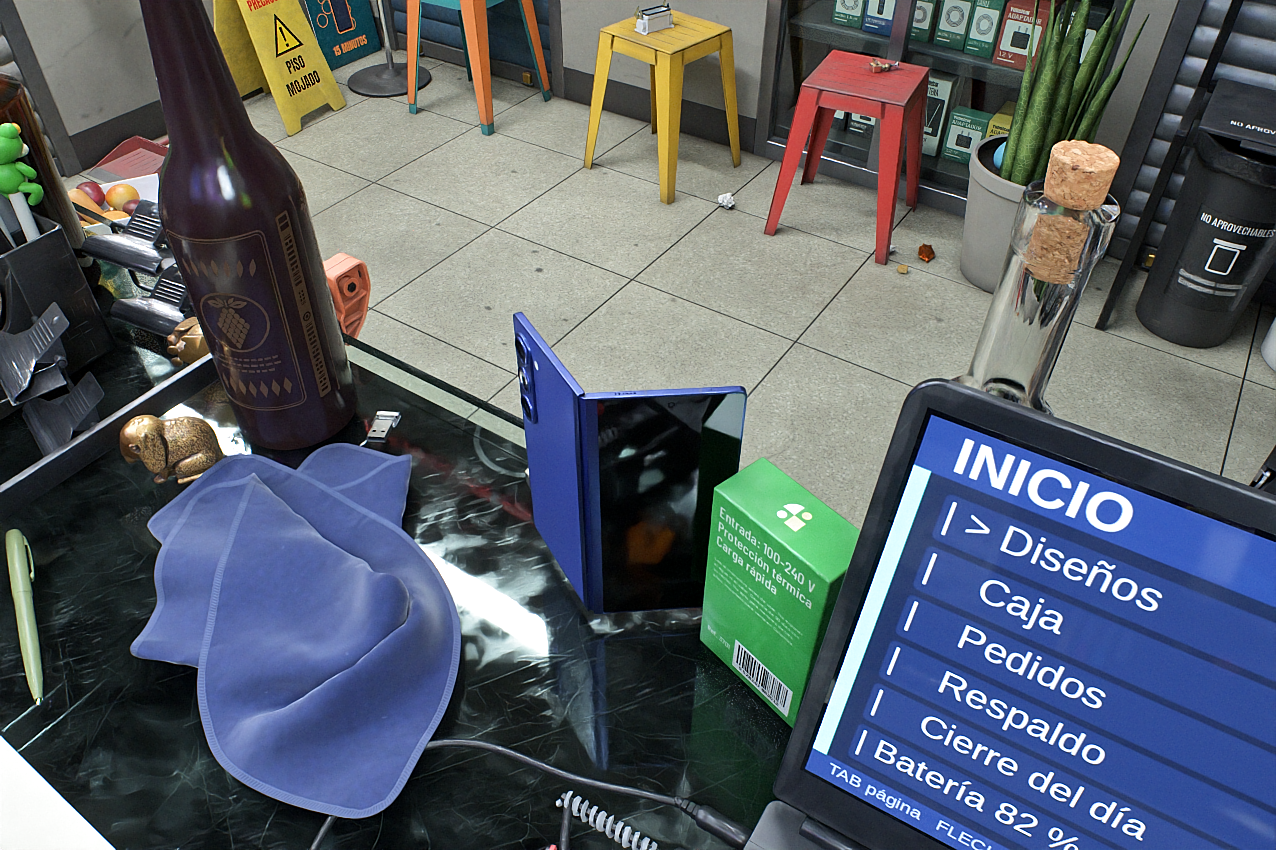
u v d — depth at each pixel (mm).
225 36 3100
